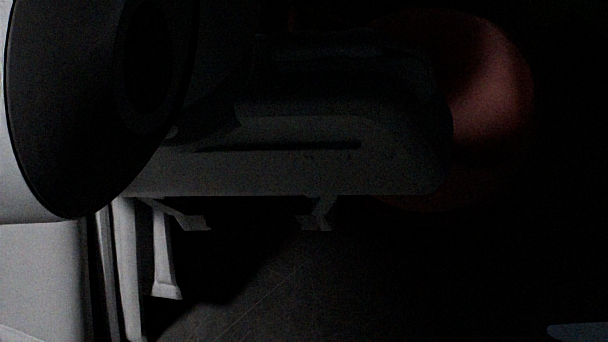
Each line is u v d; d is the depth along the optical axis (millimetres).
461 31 855
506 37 833
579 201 838
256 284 824
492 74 860
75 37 395
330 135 583
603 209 834
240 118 577
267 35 583
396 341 799
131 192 643
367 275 822
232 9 527
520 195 843
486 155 837
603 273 812
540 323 798
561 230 828
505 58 847
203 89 535
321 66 562
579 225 829
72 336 771
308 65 563
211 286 825
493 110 854
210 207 684
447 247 828
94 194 422
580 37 900
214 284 826
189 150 579
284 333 806
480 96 860
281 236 839
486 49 855
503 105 854
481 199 808
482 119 851
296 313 812
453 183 780
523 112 840
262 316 813
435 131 586
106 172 418
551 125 867
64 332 769
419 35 863
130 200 721
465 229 833
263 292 821
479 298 809
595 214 832
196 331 811
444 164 596
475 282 815
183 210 673
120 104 411
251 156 601
